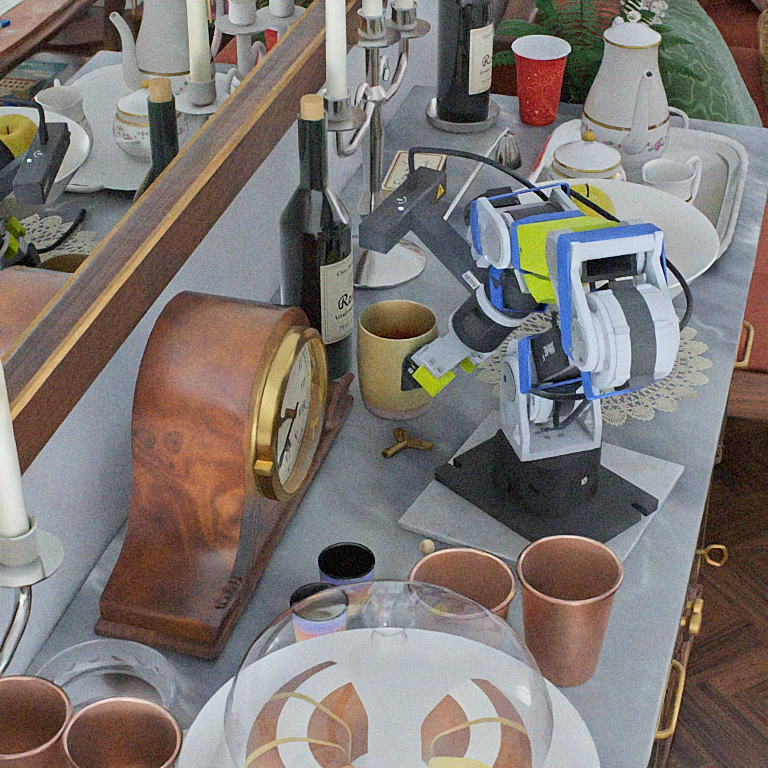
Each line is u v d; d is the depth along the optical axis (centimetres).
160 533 145.3
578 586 141.4
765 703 265.5
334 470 165.1
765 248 278.1
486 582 138.7
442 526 156.4
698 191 213.3
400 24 193.2
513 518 156.0
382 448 168.1
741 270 197.5
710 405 174.3
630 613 147.6
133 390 157.1
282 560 153.7
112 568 152.7
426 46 247.4
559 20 248.8
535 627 136.6
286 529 157.5
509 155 217.9
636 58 208.4
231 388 141.1
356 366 180.4
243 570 146.2
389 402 170.1
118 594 142.6
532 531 154.4
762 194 213.6
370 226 155.2
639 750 133.9
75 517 148.3
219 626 142.0
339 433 170.2
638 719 136.8
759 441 324.7
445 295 192.6
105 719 123.7
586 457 155.3
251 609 148.1
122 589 142.9
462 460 163.5
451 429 170.8
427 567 137.6
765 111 348.4
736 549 297.6
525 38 228.5
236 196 176.5
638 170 217.2
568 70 241.3
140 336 156.7
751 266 198.4
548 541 139.4
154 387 142.5
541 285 151.7
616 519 155.8
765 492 311.3
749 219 208.0
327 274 170.2
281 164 189.6
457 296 192.4
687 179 196.4
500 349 183.0
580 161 202.6
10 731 127.4
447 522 156.9
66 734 120.0
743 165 217.0
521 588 136.6
